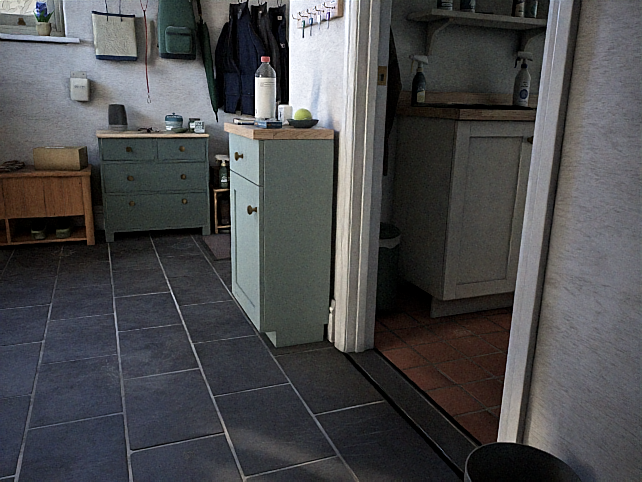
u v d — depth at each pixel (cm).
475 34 262.6
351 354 205.8
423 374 192.2
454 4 254.7
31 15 346.5
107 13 341.8
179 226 364.8
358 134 187.0
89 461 142.7
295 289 206.3
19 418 160.4
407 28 248.8
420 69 247.9
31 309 240.3
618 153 92.4
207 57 372.5
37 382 180.4
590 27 95.8
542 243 107.9
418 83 248.1
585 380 102.4
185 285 275.1
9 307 241.6
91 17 348.6
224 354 203.2
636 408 92.7
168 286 273.6
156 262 311.5
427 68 257.4
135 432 155.2
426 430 159.9
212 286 274.7
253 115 382.6
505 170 230.6
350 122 186.3
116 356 199.4
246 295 223.3
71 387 178.0
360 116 185.7
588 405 102.2
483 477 109.0
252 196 200.5
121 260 313.3
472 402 175.2
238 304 252.5
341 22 189.9
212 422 160.9
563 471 102.8
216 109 384.4
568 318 105.1
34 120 350.5
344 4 186.6
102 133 336.8
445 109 220.0
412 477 139.7
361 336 206.2
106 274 288.6
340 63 193.0
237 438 153.8
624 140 91.2
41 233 334.5
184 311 242.2
